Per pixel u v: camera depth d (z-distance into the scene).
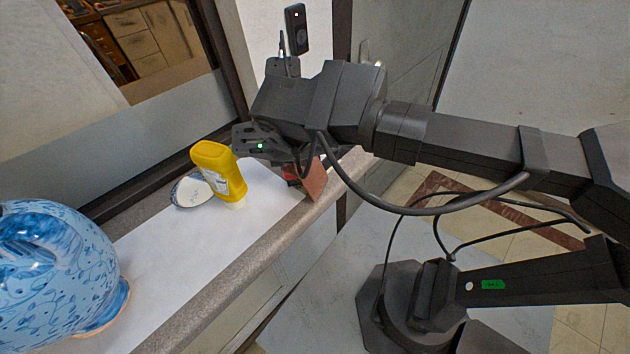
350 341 0.459
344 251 0.576
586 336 1.147
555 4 1.086
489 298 0.284
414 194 1.733
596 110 1.197
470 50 1.400
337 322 0.481
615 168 0.142
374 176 1.430
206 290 0.400
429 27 1.042
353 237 0.598
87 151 0.462
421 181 1.806
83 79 0.449
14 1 0.357
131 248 0.456
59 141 0.426
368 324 0.468
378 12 0.736
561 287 0.227
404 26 0.886
